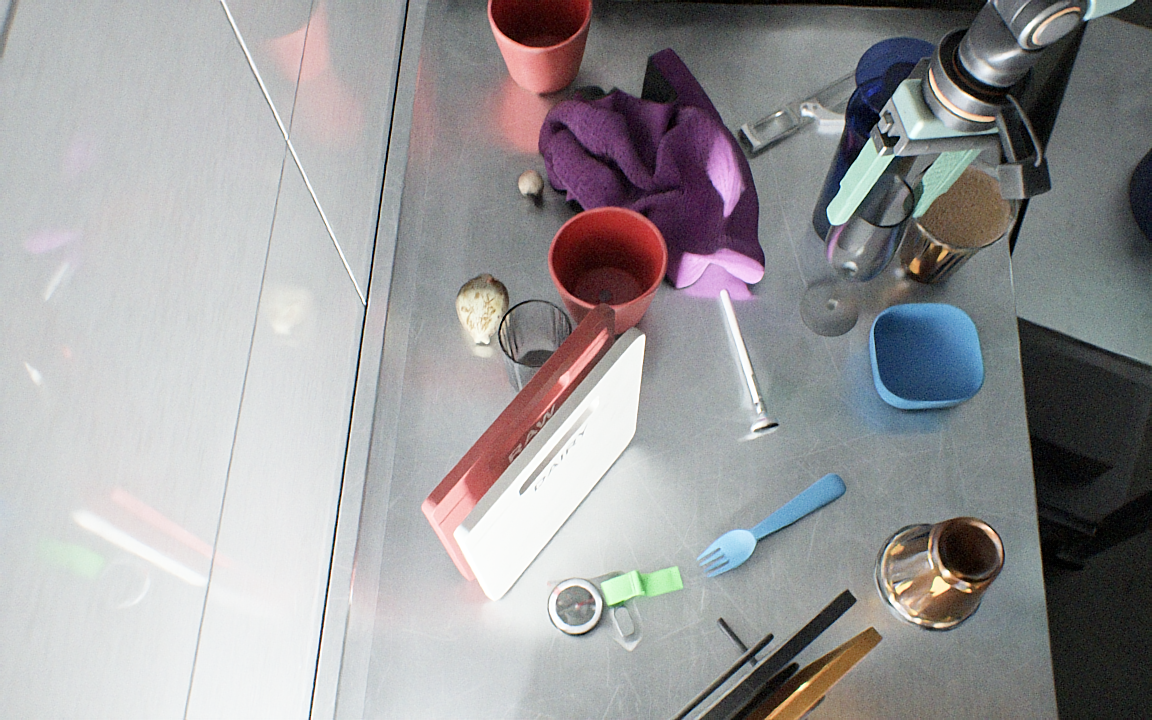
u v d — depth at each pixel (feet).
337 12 2.759
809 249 3.588
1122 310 3.873
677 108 3.680
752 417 3.373
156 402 1.765
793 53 3.881
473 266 3.579
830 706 3.052
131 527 1.693
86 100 1.493
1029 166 2.316
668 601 3.166
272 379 2.361
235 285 2.106
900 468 3.307
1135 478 6.148
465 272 3.572
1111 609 5.879
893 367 3.409
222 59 1.987
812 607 3.155
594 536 3.240
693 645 3.118
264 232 2.264
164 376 1.792
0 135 1.291
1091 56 4.281
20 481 1.368
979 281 3.538
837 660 2.232
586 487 3.188
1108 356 3.856
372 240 3.256
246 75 2.116
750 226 3.594
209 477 2.014
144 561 1.746
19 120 1.330
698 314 3.505
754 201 3.628
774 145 3.739
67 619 1.504
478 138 3.764
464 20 3.952
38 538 1.418
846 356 3.445
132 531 1.697
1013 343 3.455
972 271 3.551
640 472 3.312
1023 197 2.328
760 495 3.280
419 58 3.495
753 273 3.457
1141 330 3.843
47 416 1.427
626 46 3.901
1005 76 2.320
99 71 1.526
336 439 2.935
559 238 3.272
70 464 1.493
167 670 1.858
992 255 3.572
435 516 2.414
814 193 3.667
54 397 1.443
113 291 1.598
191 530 1.938
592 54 3.890
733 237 3.529
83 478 1.532
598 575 3.196
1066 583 5.934
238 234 2.110
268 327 2.319
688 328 3.488
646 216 3.510
